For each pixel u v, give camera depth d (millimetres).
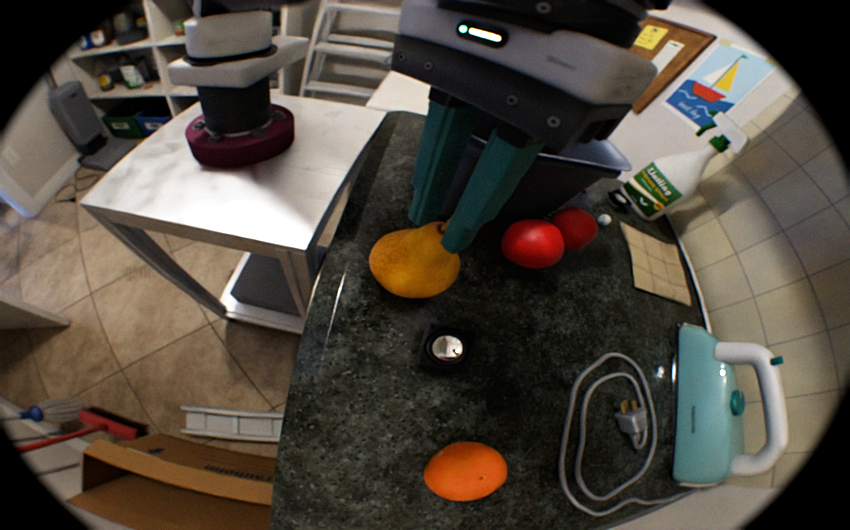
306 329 246
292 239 336
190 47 188
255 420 855
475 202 130
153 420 754
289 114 386
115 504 314
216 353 954
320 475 180
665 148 516
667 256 425
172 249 1082
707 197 409
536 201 324
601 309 327
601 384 277
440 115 107
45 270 820
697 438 228
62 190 1005
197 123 324
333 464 187
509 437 229
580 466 226
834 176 158
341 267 272
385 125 411
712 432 217
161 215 303
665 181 392
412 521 173
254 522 477
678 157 361
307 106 477
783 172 246
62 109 677
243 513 512
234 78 233
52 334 730
